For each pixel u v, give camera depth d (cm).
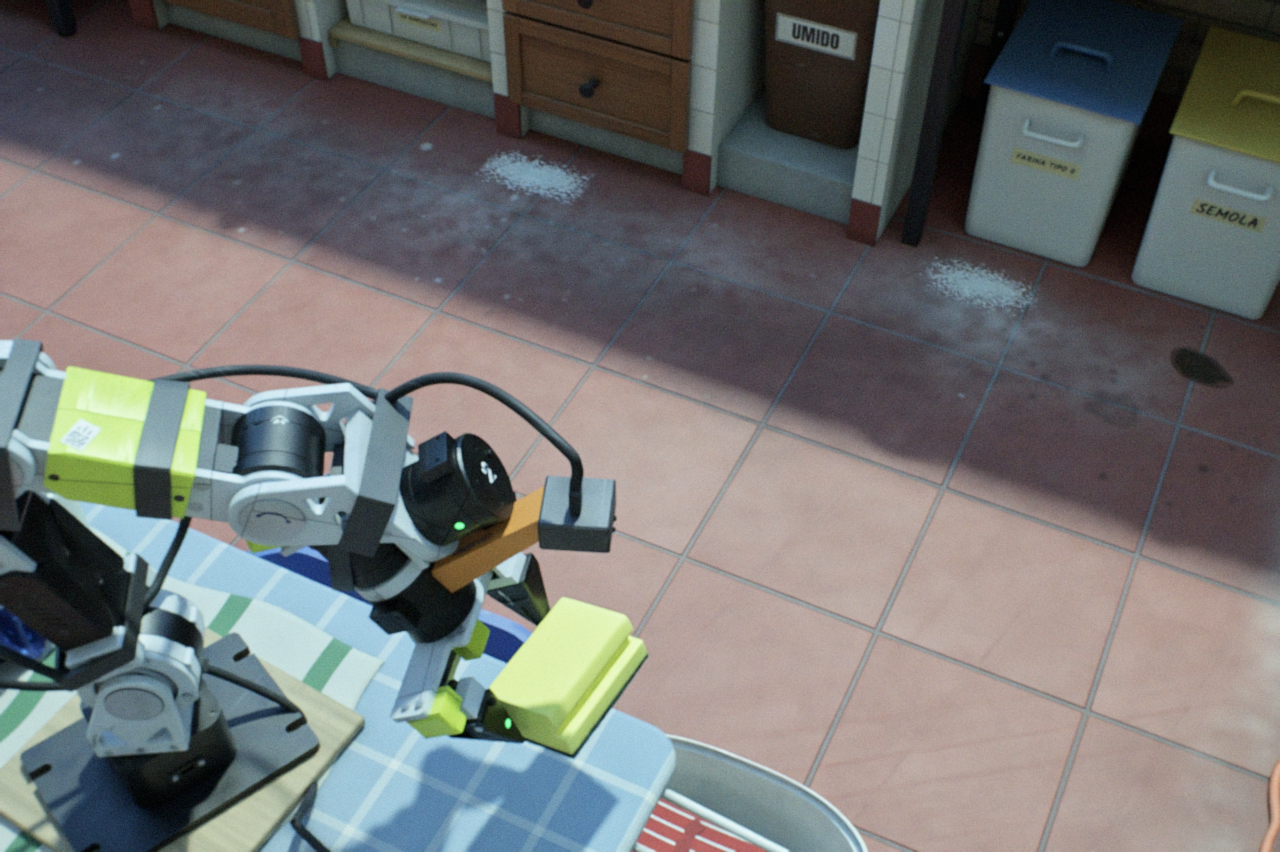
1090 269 280.1
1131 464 244.9
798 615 222.1
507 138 306.6
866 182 274.0
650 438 247.3
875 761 204.7
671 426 249.3
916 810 199.4
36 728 106.0
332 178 296.2
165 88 318.0
